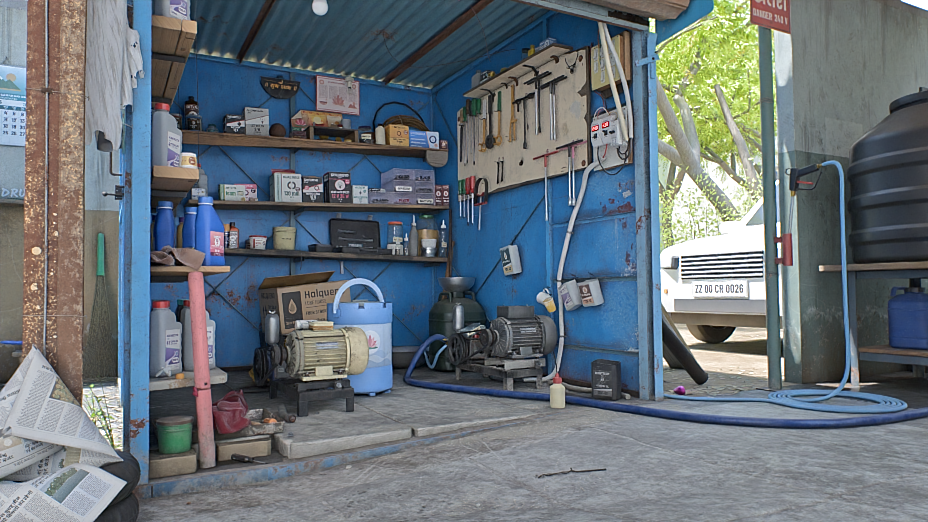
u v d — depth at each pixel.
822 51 3.519
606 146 3.084
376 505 1.771
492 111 4.065
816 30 3.500
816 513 1.429
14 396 1.510
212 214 2.247
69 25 1.659
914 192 2.925
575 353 3.382
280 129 4.064
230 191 3.979
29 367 1.536
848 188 3.585
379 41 3.986
